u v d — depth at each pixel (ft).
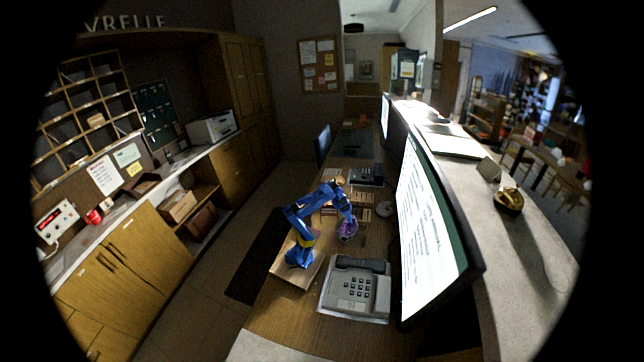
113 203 2.843
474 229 0.888
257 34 6.163
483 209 1.002
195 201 4.783
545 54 6.256
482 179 1.289
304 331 1.415
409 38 10.911
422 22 7.390
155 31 2.339
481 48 11.353
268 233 5.727
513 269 0.591
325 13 5.058
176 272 3.870
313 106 7.750
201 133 5.031
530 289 0.463
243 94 5.984
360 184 3.287
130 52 2.626
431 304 0.736
